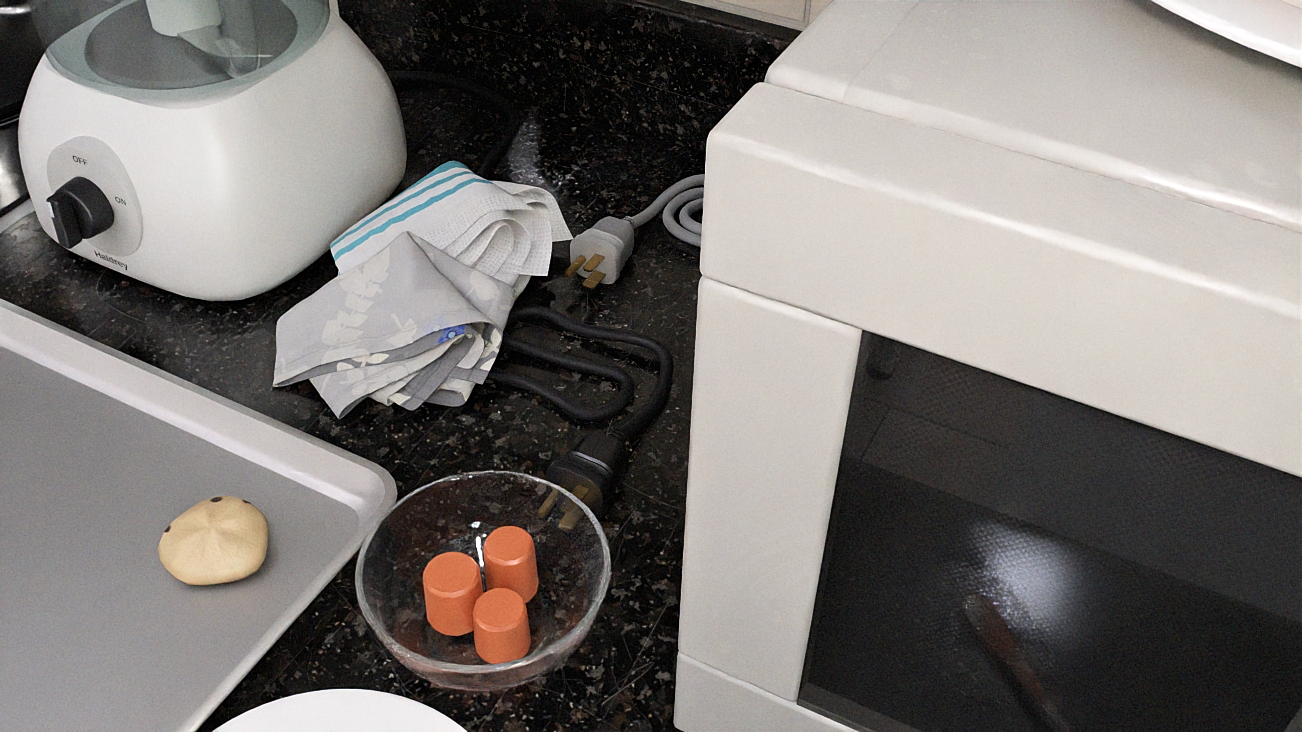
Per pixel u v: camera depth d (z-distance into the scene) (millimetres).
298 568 590
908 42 361
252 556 579
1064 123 329
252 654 532
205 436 653
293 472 634
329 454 622
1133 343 302
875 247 322
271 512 616
